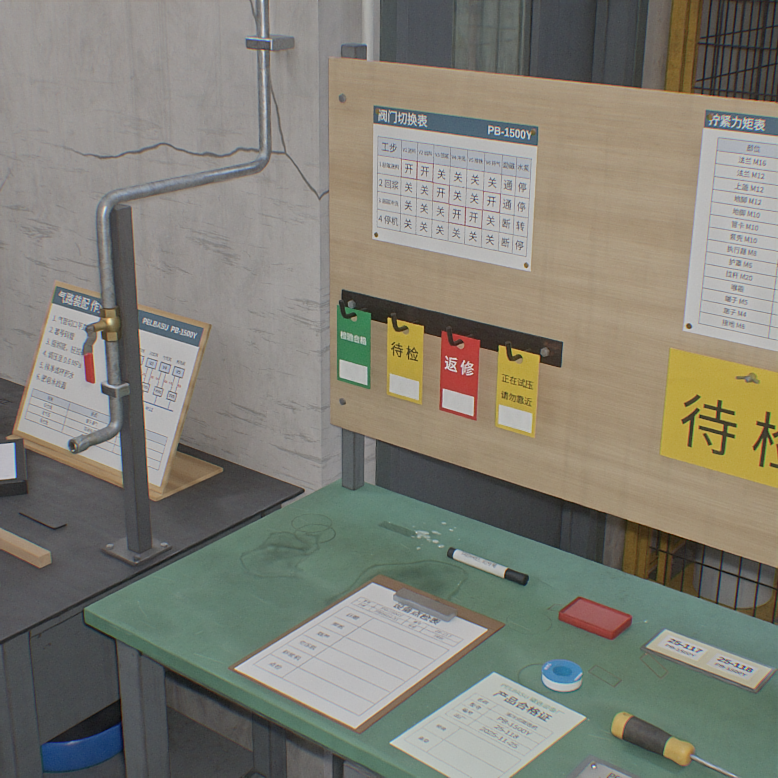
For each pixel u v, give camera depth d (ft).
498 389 6.251
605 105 5.599
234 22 7.078
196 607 6.081
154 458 7.617
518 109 5.880
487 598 6.193
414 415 6.802
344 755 5.156
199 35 7.273
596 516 10.898
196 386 8.145
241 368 7.832
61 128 8.272
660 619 6.029
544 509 10.670
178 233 7.849
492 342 6.324
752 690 5.468
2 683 6.338
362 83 6.403
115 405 6.516
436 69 6.101
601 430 6.085
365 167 6.541
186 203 7.729
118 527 7.203
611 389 5.986
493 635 5.879
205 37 7.248
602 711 5.333
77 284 8.625
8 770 6.552
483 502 9.822
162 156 7.747
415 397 6.602
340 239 6.784
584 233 5.844
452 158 6.185
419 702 5.378
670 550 11.551
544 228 5.971
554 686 5.461
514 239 6.091
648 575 12.092
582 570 6.465
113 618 5.979
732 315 5.498
